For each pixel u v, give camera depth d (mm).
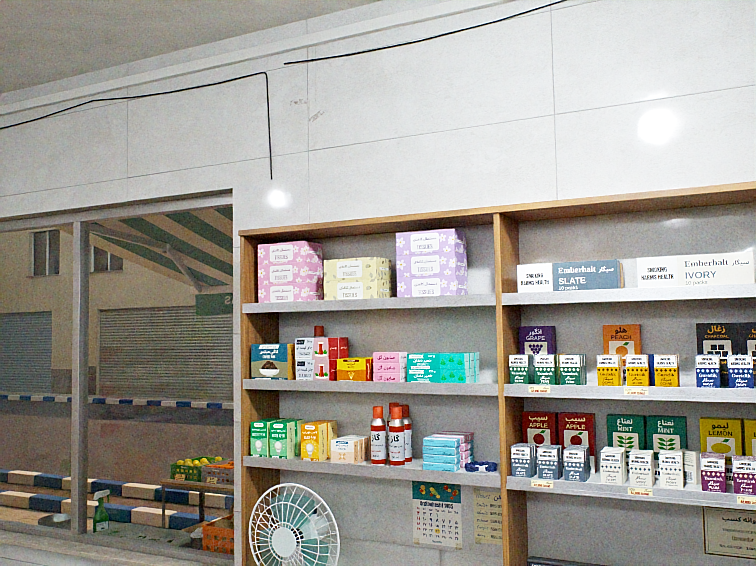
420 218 2186
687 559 2008
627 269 2117
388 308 2231
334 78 2617
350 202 2562
